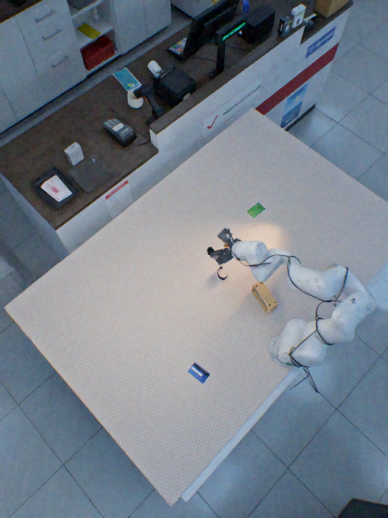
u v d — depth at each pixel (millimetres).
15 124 3597
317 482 2434
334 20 2799
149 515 2368
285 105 3143
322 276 1402
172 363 1866
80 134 2336
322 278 1396
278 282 2030
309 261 2077
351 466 2468
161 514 2369
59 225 2097
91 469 2469
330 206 2213
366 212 2196
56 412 2605
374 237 2132
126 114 2397
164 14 3902
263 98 2803
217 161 2343
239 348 1893
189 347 1896
